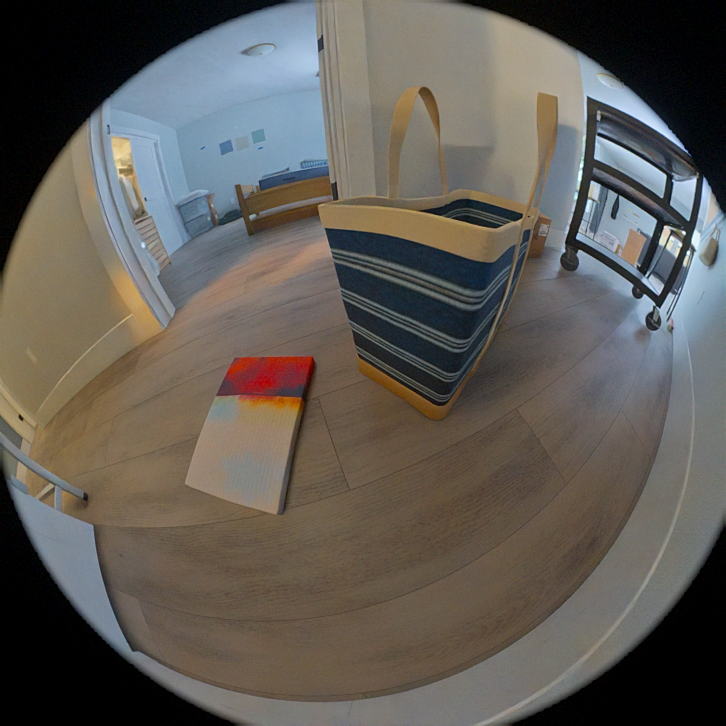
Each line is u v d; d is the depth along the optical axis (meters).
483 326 0.232
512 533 0.222
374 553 0.229
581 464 0.263
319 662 0.100
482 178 0.634
